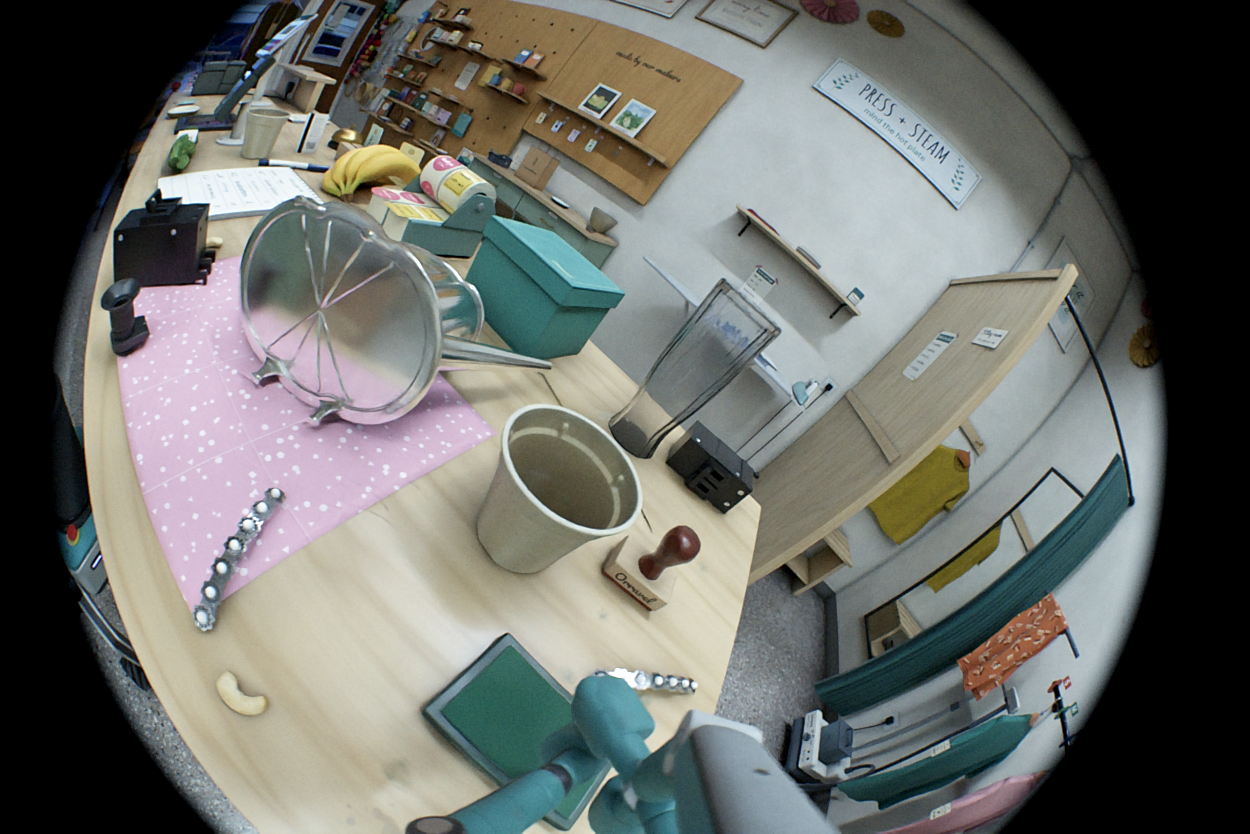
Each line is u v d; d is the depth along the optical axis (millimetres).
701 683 253
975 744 503
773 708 1414
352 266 179
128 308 100
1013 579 867
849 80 1301
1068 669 442
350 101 2908
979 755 493
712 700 245
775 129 1648
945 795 557
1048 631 596
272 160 360
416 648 166
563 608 238
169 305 159
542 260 365
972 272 1402
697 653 273
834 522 1149
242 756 69
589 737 96
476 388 338
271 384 201
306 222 165
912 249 1549
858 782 717
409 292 186
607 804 84
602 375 512
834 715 1468
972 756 506
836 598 2309
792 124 1593
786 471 1926
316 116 420
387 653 154
